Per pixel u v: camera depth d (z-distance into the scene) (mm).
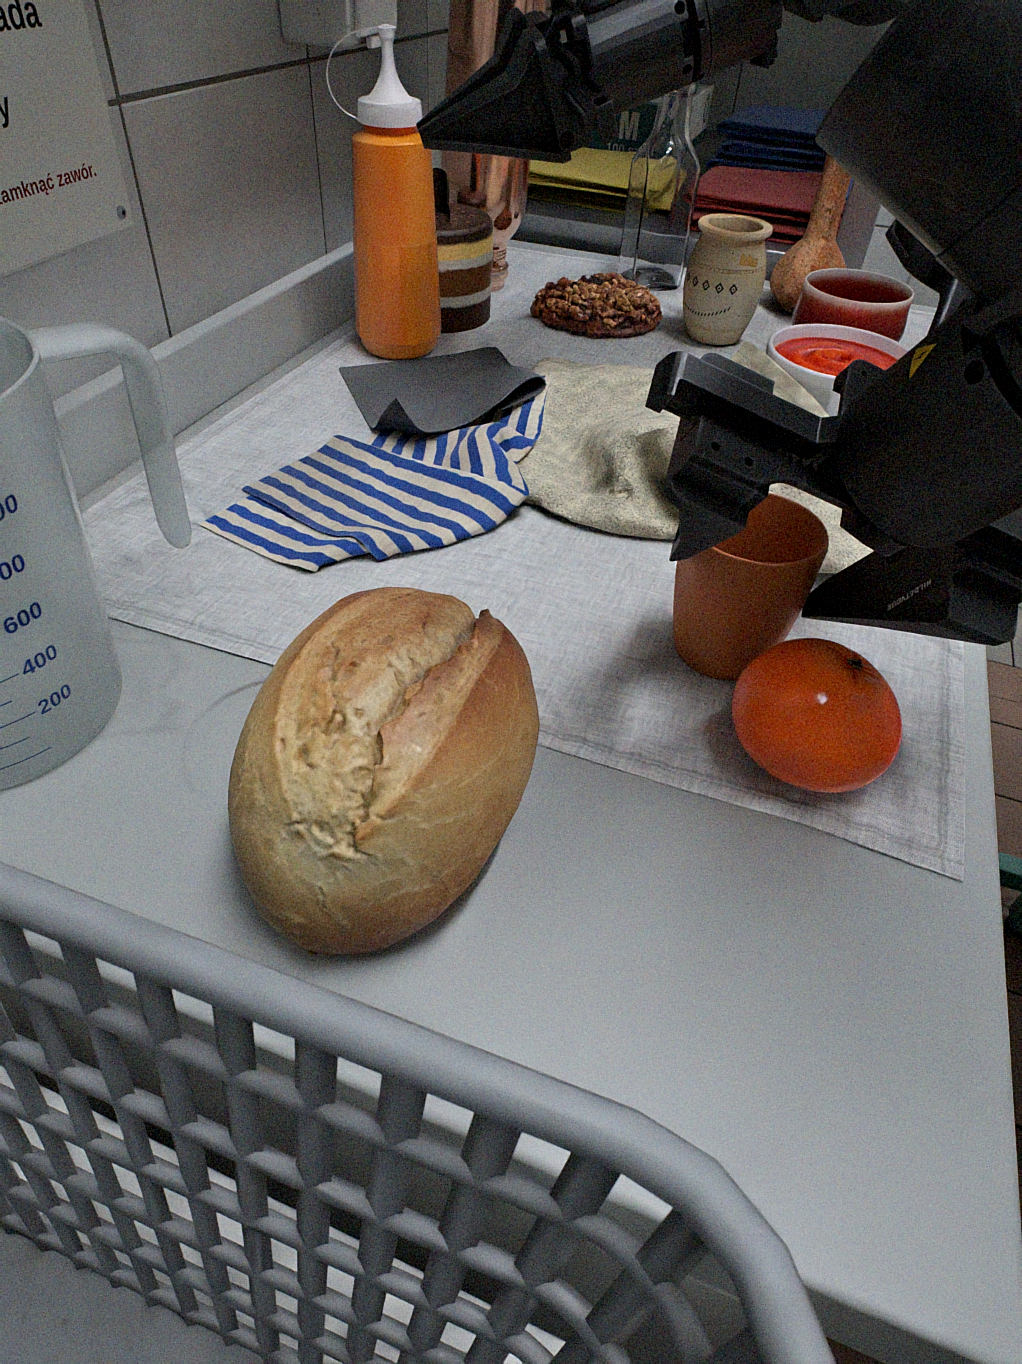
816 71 1193
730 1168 238
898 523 256
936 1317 215
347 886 250
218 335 550
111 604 409
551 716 366
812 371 549
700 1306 261
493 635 294
